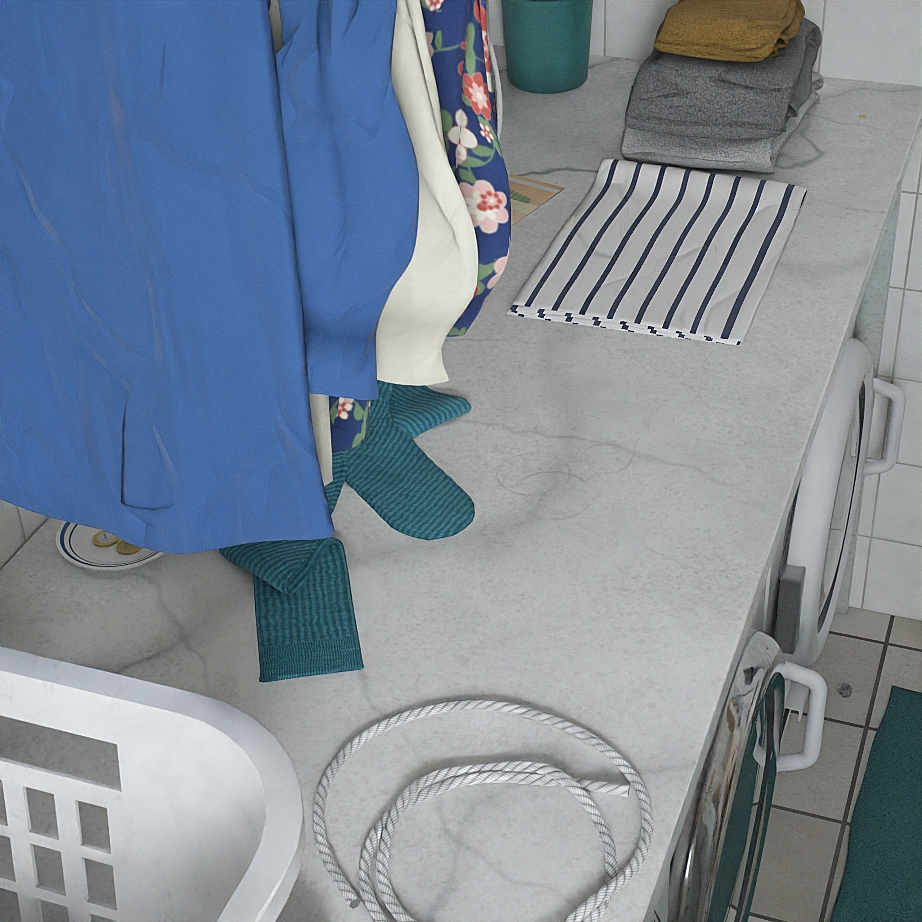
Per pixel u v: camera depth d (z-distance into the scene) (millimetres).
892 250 2312
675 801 1166
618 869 1117
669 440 1534
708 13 1980
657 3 2254
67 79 809
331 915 1095
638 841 1137
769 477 1481
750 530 1418
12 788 939
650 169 1964
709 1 2022
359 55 742
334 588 1366
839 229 1866
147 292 855
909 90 2179
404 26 796
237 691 1276
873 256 1830
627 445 1530
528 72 2204
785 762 1909
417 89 813
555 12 2145
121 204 829
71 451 959
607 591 1358
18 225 879
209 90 773
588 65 2294
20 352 928
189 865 913
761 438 1532
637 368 1640
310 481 893
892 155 2019
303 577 1373
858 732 2477
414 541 1423
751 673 1625
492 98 880
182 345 867
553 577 1375
